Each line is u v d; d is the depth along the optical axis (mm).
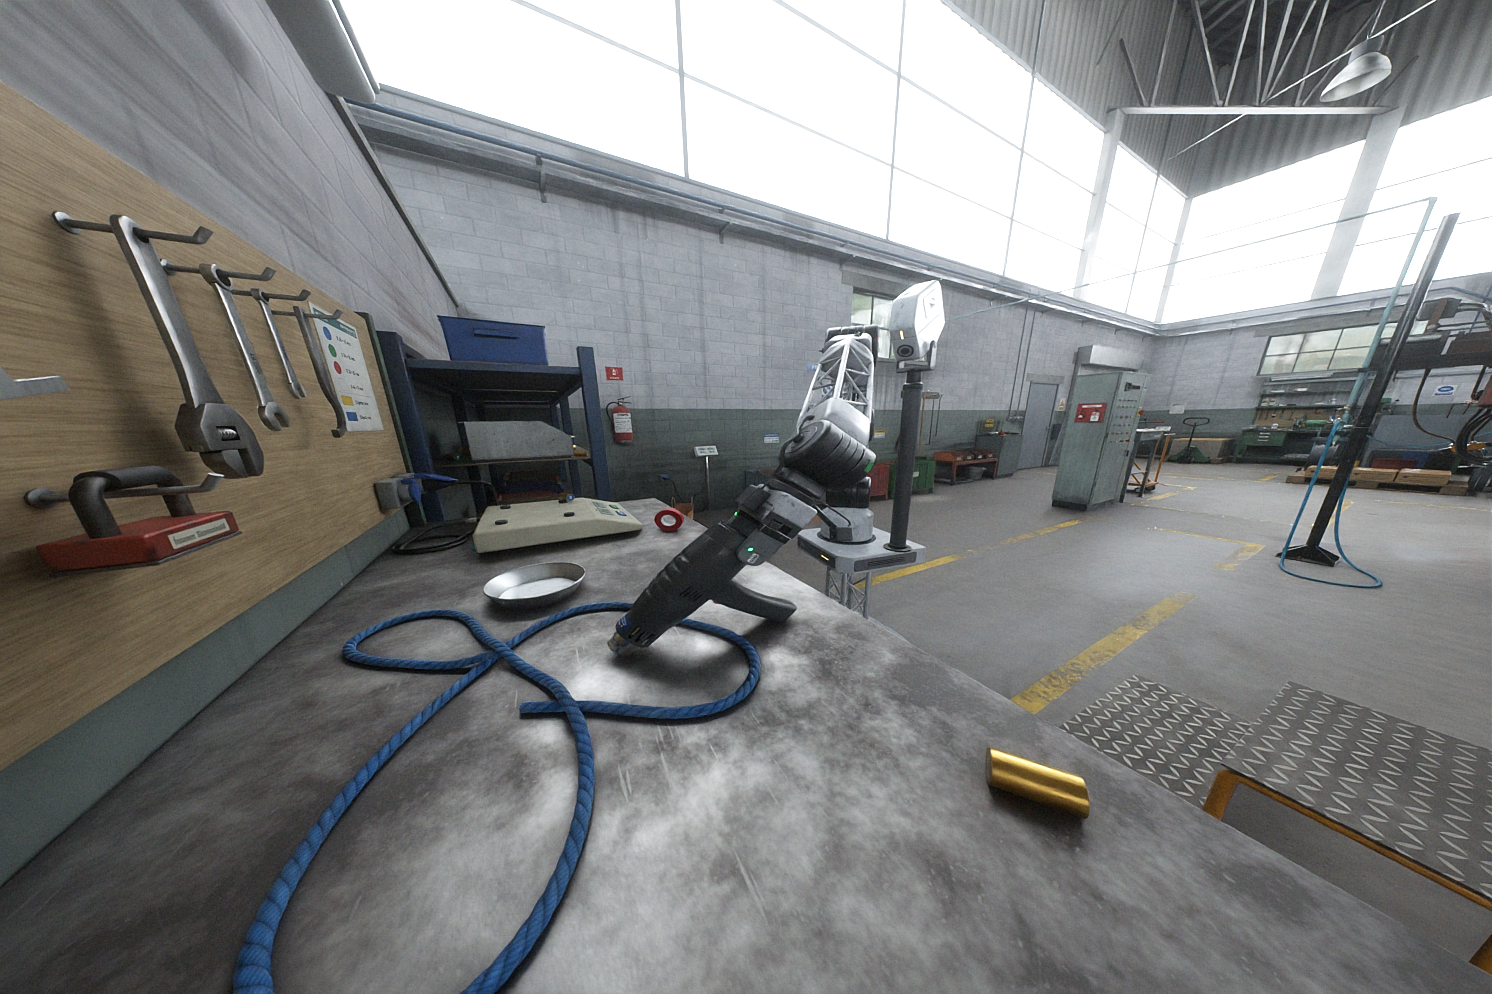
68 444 283
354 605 589
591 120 2998
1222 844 244
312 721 357
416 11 2442
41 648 249
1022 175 5536
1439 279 6048
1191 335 8356
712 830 257
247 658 442
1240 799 954
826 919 210
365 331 897
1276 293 7428
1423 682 1358
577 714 343
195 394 347
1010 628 1746
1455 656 1501
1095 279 7167
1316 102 6784
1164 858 237
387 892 225
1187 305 8422
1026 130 5213
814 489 467
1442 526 3216
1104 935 202
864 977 188
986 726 340
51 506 265
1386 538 2928
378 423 873
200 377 355
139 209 373
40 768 259
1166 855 238
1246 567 2408
